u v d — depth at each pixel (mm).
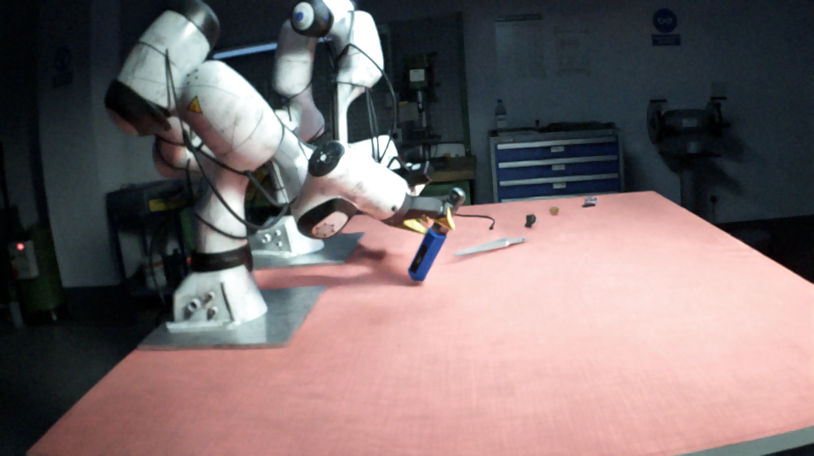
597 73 3939
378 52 1425
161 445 626
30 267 3059
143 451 604
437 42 3738
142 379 809
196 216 1000
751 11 3968
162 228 3770
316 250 1583
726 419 693
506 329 1028
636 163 4086
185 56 714
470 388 820
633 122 4029
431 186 3244
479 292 1227
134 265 3672
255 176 3175
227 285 1022
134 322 3416
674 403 746
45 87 3043
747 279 1198
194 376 837
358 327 1057
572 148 3393
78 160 3192
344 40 1382
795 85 4107
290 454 642
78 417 656
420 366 894
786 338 904
